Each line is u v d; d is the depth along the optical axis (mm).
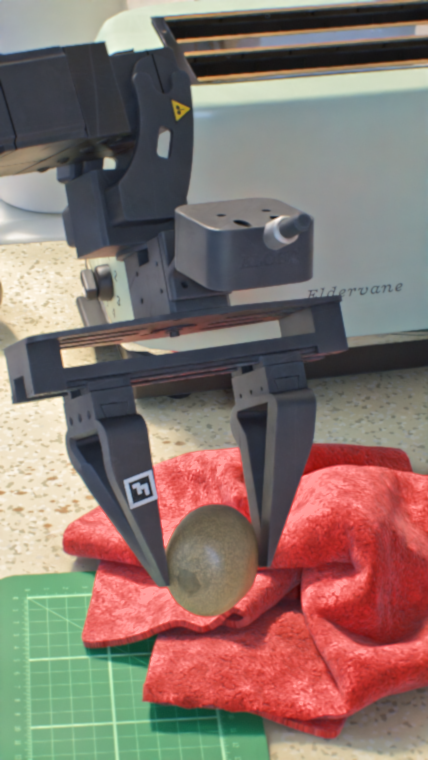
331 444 1103
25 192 1410
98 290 1179
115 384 837
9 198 1423
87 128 819
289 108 1104
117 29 1187
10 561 1053
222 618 968
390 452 1116
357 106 1112
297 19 1217
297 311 891
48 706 950
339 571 986
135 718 943
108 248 850
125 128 831
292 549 986
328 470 1024
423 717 951
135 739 931
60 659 980
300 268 780
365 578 970
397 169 1134
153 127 850
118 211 839
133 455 831
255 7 1220
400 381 1214
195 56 1151
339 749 931
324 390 1204
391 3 1226
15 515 1089
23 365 831
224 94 1106
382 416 1179
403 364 1209
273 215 785
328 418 1177
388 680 939
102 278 1177
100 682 965
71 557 1057
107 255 870
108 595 1018
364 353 1198
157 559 846
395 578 991
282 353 870
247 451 888
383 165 1131
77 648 987
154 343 1169
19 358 835
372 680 937
